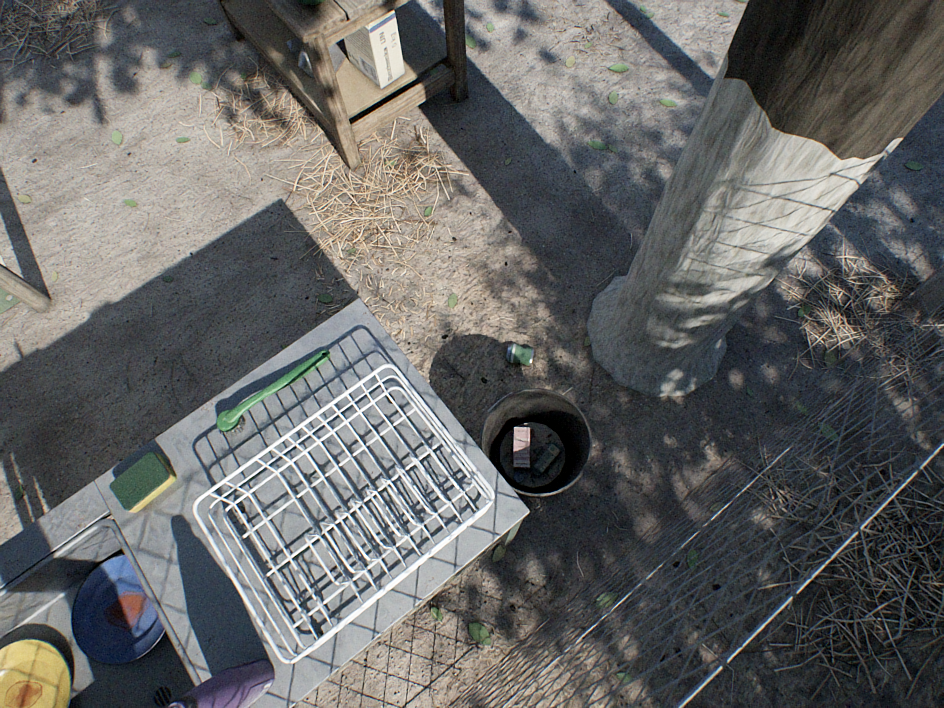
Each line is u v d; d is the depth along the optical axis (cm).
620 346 190.6
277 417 113.2
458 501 106.6
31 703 109.9
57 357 206.6
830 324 201.9
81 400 200.7
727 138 102.3
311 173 231.5
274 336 207.2
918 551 173.4
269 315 210.3
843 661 163.7
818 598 170.3
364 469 109.1
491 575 176.6
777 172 99.4
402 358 116.9
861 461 185.3
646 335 173.4
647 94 241.9
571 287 210.6
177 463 110.5
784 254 122.9
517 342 203.5
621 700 163.4
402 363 116.5
